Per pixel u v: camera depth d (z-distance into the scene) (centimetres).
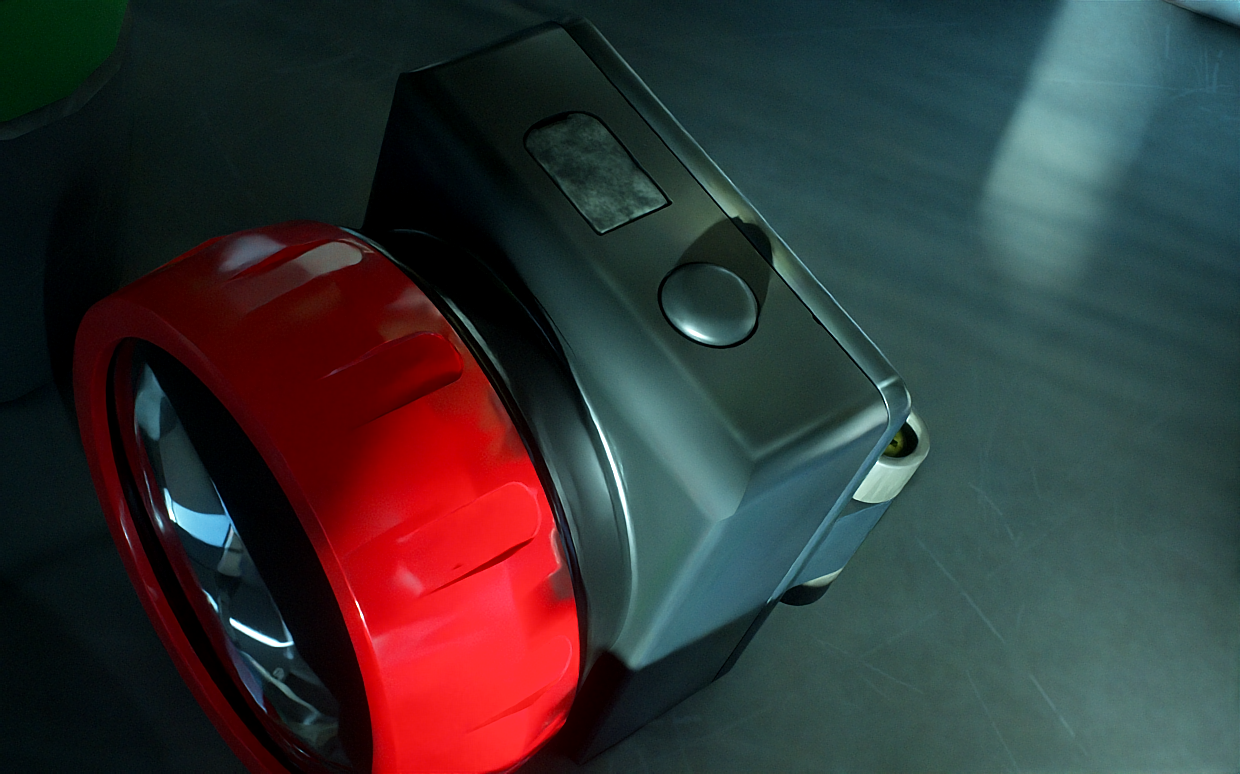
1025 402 27.1
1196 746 24.5
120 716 20.8
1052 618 25.1
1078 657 24.8
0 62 17.9
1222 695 25.1
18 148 18.9
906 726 23.5
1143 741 24.3
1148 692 24.8
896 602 24.5
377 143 26.6
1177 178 30.9
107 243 21.7
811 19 30.7
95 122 19.5
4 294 20.6
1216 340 29.0
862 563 24.7
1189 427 27.7
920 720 23.6
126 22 20.0
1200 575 26.2
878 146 29.4
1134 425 27.5
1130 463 27.0
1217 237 30.3
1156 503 26.7
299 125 26.4
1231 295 29.6
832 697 23.4
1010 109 30.7
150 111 25.8
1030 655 24.6
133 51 20.1
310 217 25.5
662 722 22.6
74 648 21.1
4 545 21.6
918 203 28.9
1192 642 25.5
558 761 21.9
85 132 19.4
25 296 20.9
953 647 24.4
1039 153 30.3
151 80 26.1
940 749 23.4
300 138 26.2
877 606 24.4
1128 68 32.2
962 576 25.0
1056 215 29.6
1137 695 24.7
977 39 31.5
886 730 23.4
